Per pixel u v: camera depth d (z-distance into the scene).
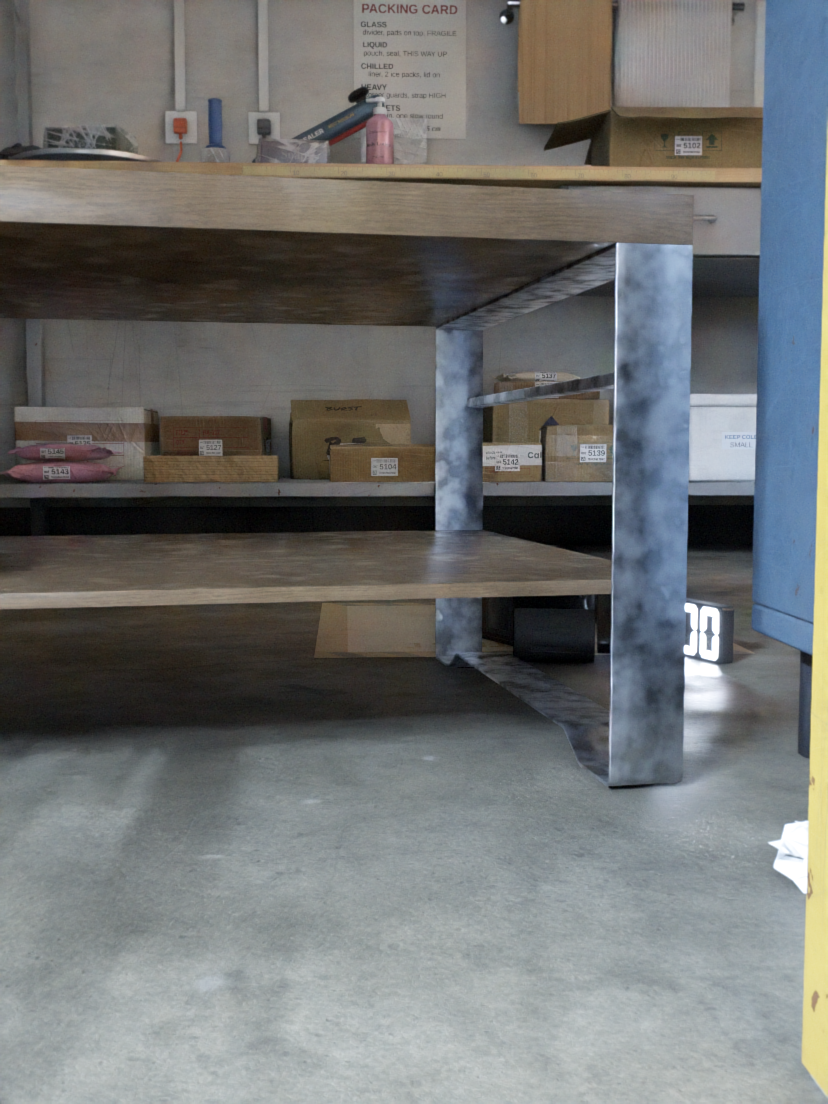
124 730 1.134
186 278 1.061
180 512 3.349
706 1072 0.507
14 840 0.812
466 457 1.486
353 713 1.207
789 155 0.975
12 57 3.225
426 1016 0.558
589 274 1.019
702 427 2.823
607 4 3.176
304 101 3.273
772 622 1.020
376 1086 0.496
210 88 3.257
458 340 1.472
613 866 0.760
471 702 1.259
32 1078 0.503
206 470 2.802
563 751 1.052
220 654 1.562
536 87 3.187
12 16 3.216
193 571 0.972
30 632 1.756
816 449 0.923
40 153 2.611
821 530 0.482
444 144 3.301
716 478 2.833
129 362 3.308
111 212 0.812
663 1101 0.484
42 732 1.126
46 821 0.854
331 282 1.087
